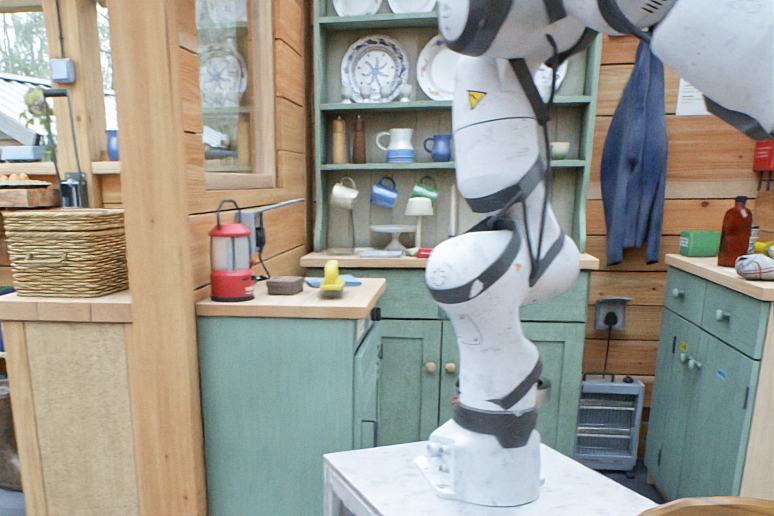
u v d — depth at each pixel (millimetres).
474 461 1087
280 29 2476
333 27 2848
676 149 2843
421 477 1195
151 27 1511
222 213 1938
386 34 2894
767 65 532
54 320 1815
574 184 2927
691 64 571
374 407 2145
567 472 1208
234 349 1763
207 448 1850
